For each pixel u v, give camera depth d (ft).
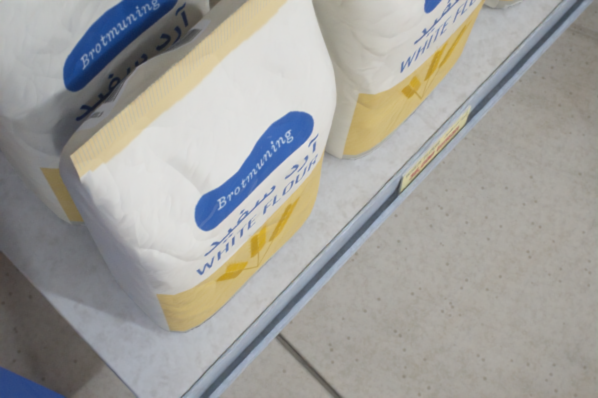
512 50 1.682
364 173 1.576
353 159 1.551
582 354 1.952
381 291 1.969
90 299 1.465
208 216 1.048
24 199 1.516
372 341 1.930
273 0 1.014
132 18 1.129
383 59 1.222
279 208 1.271
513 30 1.697
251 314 1.475
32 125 1.115
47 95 1.082
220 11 1.070
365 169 1.578
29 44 1.038
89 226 1.157
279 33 1.026
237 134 1.026
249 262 1.359
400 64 1.271
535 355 1.944
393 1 1.128
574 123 2.146
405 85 1.384
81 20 1.082
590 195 2.083
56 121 1.130
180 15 1.194
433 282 1.985
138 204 0.979
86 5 1.082
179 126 0.981
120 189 0.958
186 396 1.419
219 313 1.472
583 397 1.919
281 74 1.038
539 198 2.072
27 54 1.041
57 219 1.508
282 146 1.090
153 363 1.436
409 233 2.021
